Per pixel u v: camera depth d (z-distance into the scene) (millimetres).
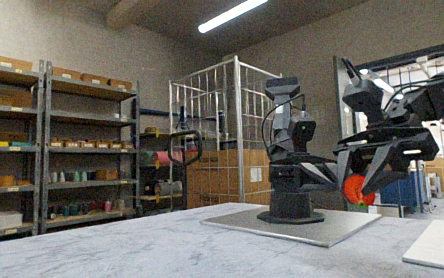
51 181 2851
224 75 5237
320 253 565
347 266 491
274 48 4494
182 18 3844
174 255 578
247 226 788
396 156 396
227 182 2020
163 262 537
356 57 3608
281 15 3831
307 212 846
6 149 2355
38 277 478
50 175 2755
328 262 513
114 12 3501
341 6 3644
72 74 2865
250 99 4780
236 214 982
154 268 507
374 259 522
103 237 742
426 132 387
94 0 3360
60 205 2978
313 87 3998
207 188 2153
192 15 3774
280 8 3655
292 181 525
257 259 540
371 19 3506
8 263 556
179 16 3789
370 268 479
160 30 4166
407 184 5140
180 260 546
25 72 2505
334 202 3708
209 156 2030
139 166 3449
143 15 3734
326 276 450
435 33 3050
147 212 3606
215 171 2106
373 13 3494
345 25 3727
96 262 546
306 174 509
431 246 561
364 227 774
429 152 386
